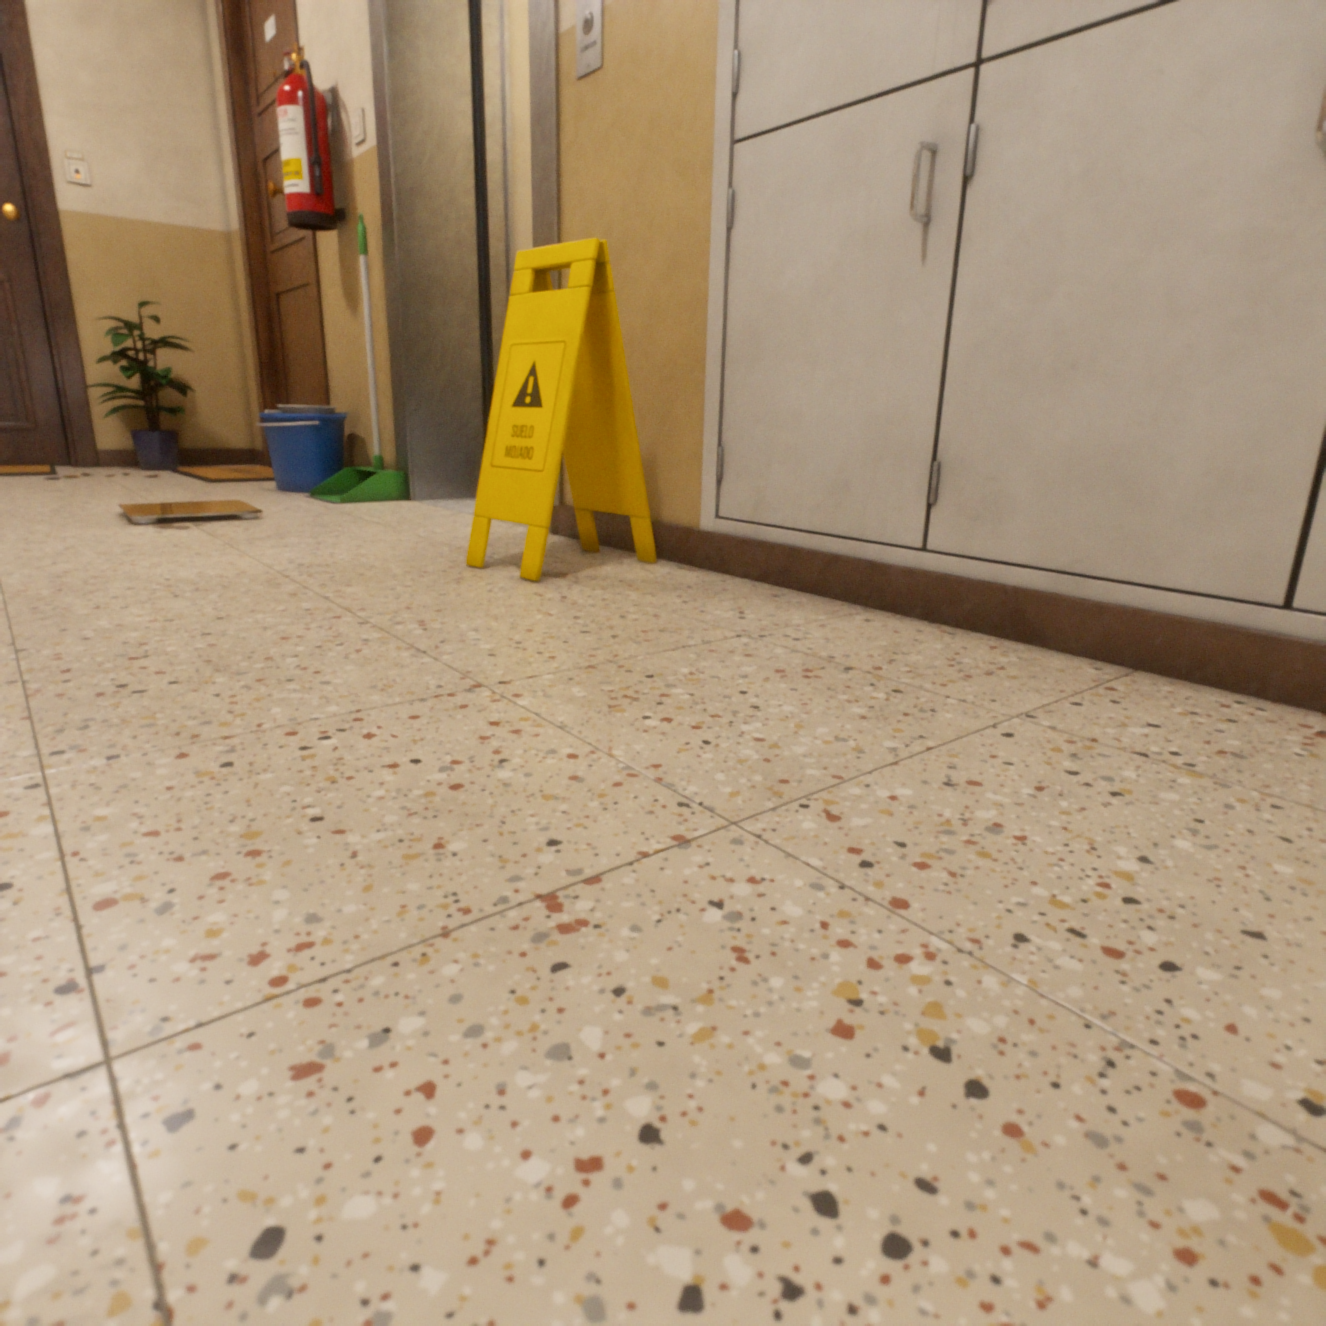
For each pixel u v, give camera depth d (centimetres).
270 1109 36.7
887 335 126.6
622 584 149.3
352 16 252.5
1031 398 111.1
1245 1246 31.6
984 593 119.3
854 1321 28.7
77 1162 34.0
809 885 55.2
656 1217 32.2
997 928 51.0
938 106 114.7
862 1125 36.6
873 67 121.4
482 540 159.8
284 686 91.6
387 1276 29.8
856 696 92.7
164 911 50.8
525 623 120.7
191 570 153.0
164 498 264.0
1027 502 113.8
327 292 304.9
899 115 119.4
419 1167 34.1
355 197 272.0
